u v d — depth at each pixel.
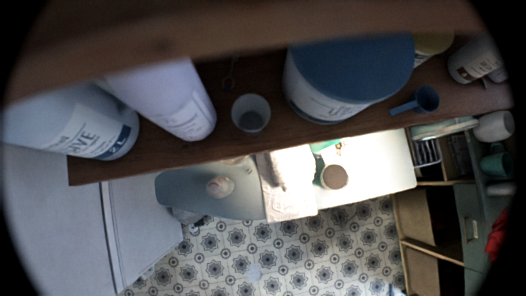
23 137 0.198
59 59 0.065
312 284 1.649
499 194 0.789
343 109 0.314
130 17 0.063
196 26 0.067
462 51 0.386
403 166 0.892
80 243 0.660
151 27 0.063
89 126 0.271
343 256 1.681
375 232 1.710
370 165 0.890
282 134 0.406
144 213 1.145
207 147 0.400
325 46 0.276
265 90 0.417
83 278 0.633
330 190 0.856
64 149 0.267
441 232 1.456
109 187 0.887
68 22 0.062
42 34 0.062
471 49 0.360
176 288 1.622
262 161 0.878
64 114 0.227
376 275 1.665
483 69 0.357
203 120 0.325
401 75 0.274
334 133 0.409
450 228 1.478
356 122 0.412
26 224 0.473
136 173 0.392
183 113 0.260
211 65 0.421
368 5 0.069
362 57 0.276
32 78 0.069
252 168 0.878
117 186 0.946
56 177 0.615
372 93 0.269
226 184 0.678
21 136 0.195
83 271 0.641
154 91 0.200
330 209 1.727
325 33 0.082
